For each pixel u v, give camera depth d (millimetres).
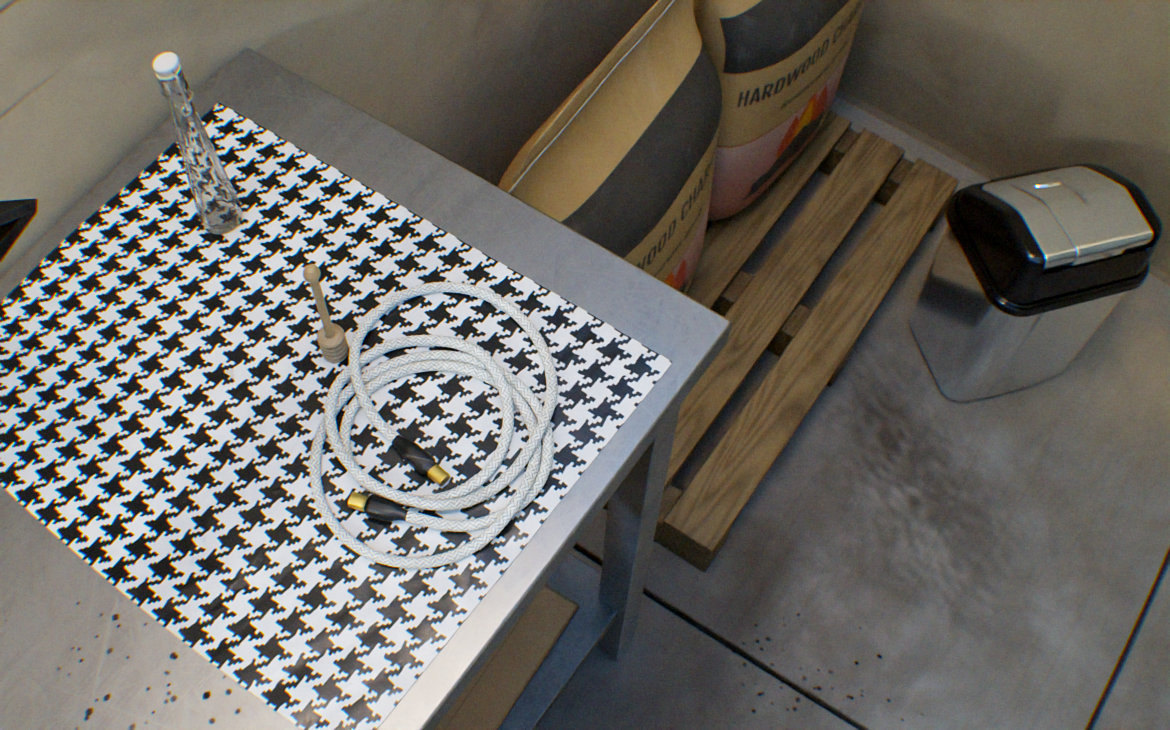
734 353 1763
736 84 1545
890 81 2046
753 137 1662
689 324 898
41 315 884
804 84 1657
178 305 891
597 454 843
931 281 1769
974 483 1773
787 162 1862
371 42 1223
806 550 1714
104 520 802
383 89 1297
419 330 887
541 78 1632
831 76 1751
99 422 840
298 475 826
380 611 781
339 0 1131
